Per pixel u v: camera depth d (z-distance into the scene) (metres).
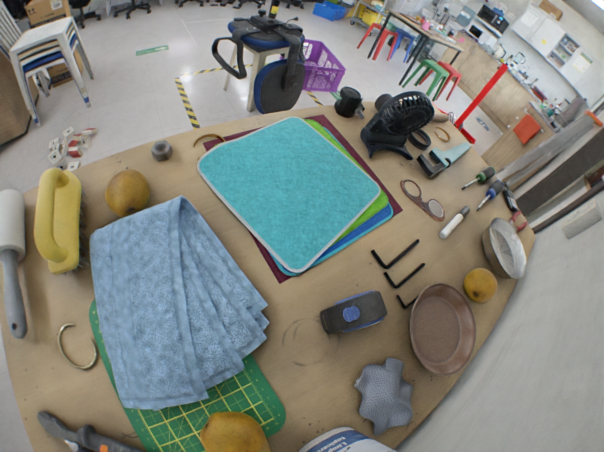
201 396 0.202
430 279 0.380
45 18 0.790
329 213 0.378
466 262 0.424
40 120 1.088
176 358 0.204
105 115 1.281
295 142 0.435
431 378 0.293
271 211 0.352
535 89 2.498
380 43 2.635
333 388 0.260
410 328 0.300
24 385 0.130
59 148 1.012
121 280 0.222
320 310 0.308
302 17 3.139
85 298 0.221
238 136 0.416
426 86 2.937
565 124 1.423
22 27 1.457
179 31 2.078
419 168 0.520
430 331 0.327
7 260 0.166
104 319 0.205
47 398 0.138
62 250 0.196
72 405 0.150
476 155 0.663
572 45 1.799
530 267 0.489
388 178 0.470
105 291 0.214
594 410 0.086
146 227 0.256
